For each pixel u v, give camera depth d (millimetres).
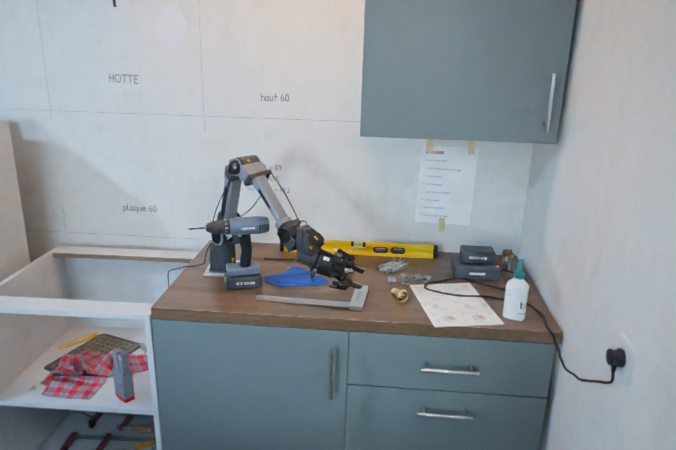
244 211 2283
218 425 1853
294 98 2129
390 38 1703
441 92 1738
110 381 2061
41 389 2009
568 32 1657
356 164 2186
